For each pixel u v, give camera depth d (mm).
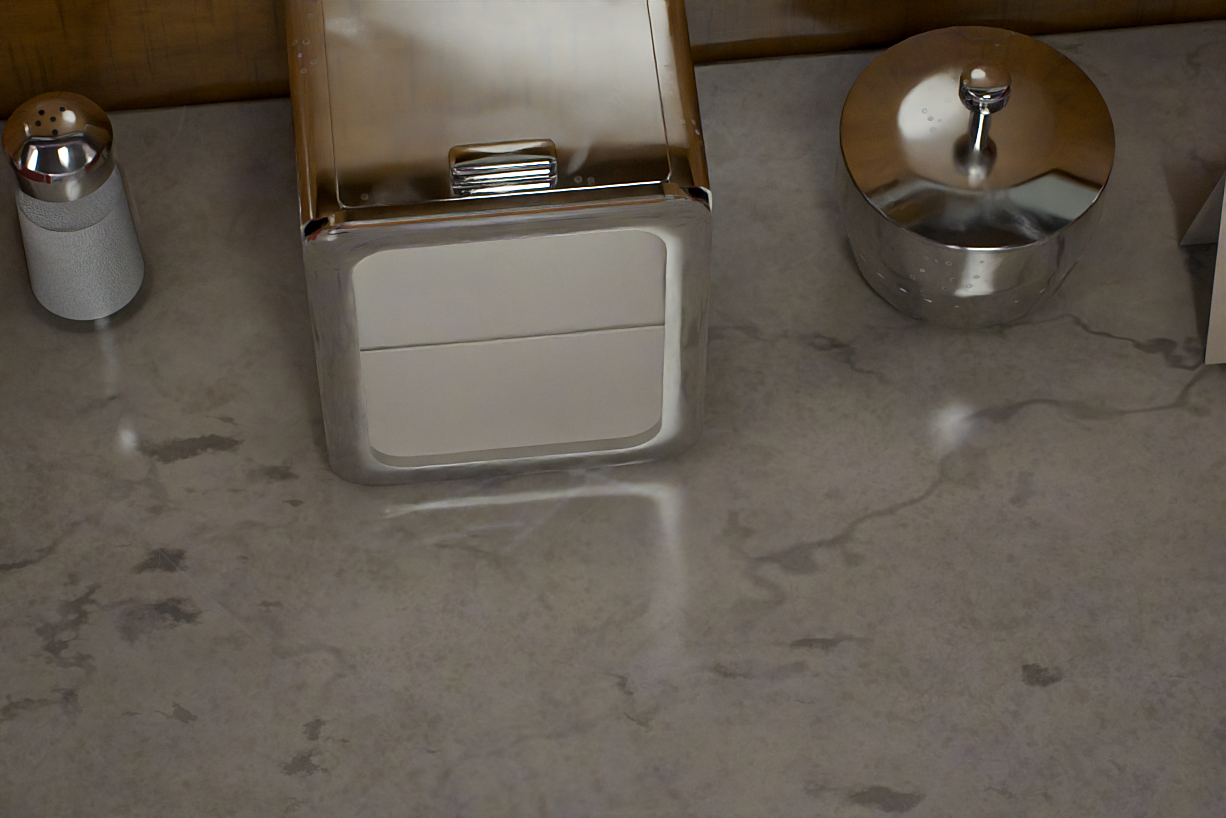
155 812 1062
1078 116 1115
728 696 1083
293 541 1109
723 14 1187
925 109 1113
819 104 1195
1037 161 1104
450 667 1087
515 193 1000
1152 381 1141
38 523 1111
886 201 1101
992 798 1066
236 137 1186
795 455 1126
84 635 1091
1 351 1143
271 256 1162
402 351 1055
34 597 1098
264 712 1079
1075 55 1206
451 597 1099
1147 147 1187
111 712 1078
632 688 1084
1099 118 1117
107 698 1081
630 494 1118
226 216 1170
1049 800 1066
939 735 1077
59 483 1119
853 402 1136
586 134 1010
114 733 1075
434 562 1105
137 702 1080
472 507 1115
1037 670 1088
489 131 1010
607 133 1010
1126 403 1137
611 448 1112
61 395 1135
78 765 1069
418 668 1087
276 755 1071
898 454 1126
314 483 1119
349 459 1099
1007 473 1123
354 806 1063
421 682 1084
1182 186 1179
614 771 1070
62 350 1143
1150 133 1190
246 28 1166
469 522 1113
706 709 1080
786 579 1103
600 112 1014
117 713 1078
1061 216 1099
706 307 1050
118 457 1123
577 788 1067
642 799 1065
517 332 1058
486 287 1035
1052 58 1129
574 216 1000
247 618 1095
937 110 1113
